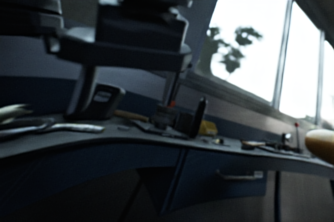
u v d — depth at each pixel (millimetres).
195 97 1345
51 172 415
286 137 1332
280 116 2080
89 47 158
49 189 416
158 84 1168
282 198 1895
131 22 169
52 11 618
